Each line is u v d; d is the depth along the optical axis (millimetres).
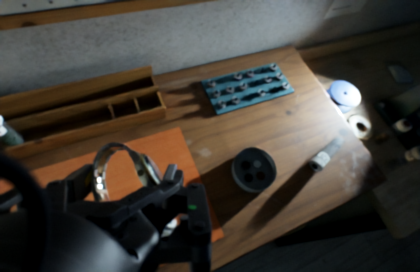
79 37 489
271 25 695
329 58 941
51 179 503
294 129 658
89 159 534
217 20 598
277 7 644
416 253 1544
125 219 137
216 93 651
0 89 516
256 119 653
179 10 531
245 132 629
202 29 603
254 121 649
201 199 158
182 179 207
